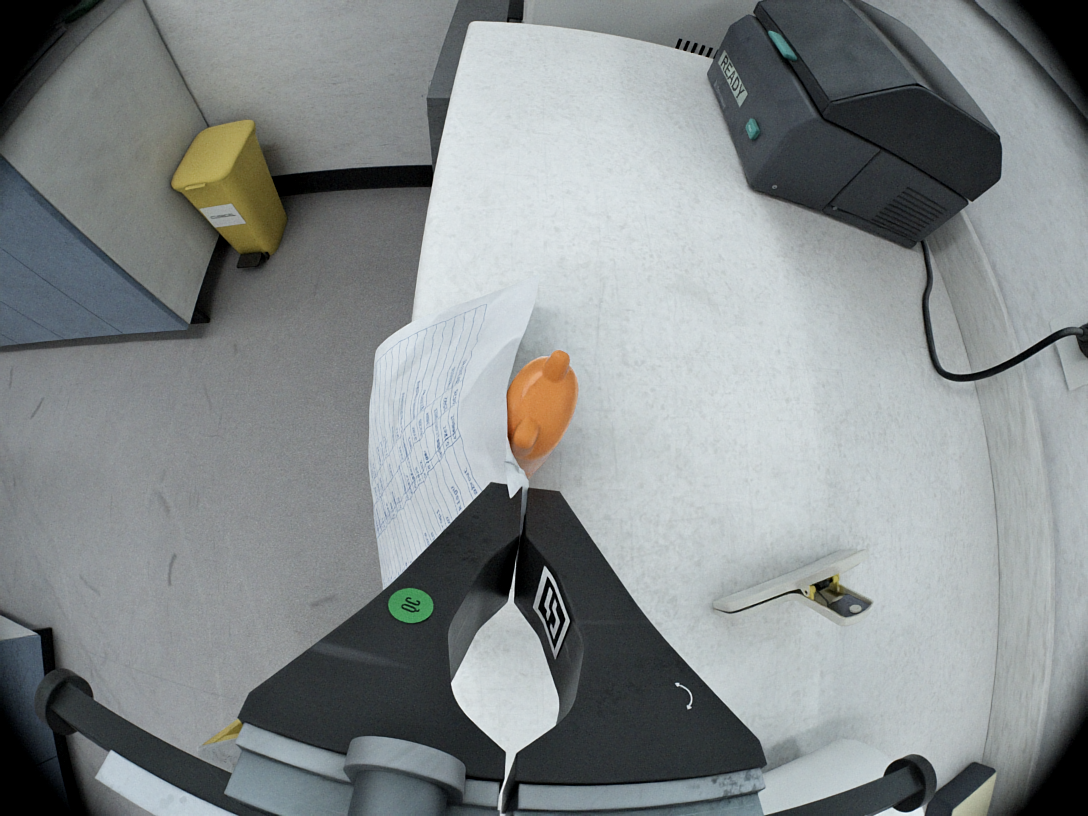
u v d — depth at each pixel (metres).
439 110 0.541
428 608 0.074
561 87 0.314
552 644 0.089
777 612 0.218
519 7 0.524
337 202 1.252
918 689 0.211
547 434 0.125
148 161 0.662
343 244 1.211
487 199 0.266
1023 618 0.208
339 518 1.004
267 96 0.835
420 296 0.242
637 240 0.272
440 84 0.527
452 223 0.258
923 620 0.227
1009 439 0.256
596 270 0.261
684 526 0.225
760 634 0.213
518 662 0.195
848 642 0.217
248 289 1.130
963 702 0.210
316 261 1.184
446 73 0.537
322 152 1.088
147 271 0.756
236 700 0.811
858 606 0.164
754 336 0.265
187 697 0.778
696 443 0.239
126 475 0.916
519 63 0.319
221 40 0.622
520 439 0.118
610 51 0.345
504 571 0.099
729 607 0.198
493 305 0.215
